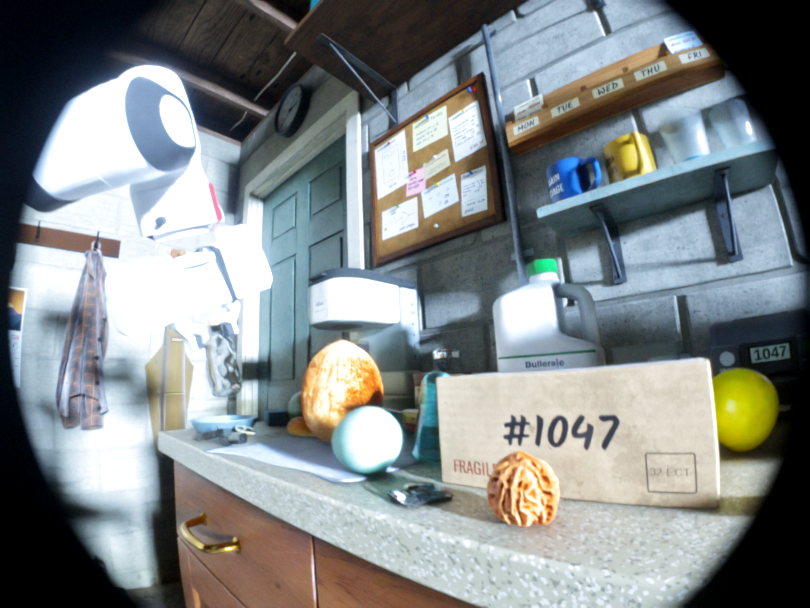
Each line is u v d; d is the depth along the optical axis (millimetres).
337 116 1373
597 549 150
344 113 1358
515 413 248
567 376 229
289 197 1737
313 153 1573
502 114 849
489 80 916
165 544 1493
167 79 324
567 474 221
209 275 416
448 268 950
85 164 251
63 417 1244
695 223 581
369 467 293
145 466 1509
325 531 252
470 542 174
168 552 1493
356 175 1240
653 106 638
